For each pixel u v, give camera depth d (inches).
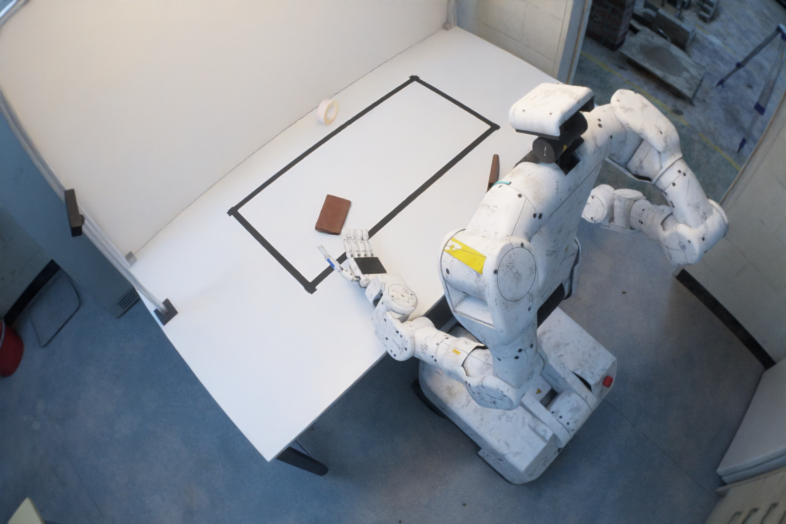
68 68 31.75
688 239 31.71
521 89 64.32
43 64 28.89
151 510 64.48
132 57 37.24
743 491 49.82
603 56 112.69
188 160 52.31
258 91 53.86
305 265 52.23
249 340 48.37
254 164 59.41
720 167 94.13
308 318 49.33
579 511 63.13
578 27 66.45
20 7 21.99
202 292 51.16
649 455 66.14
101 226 47.04
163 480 67.32
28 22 24.13
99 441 70.00
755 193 54.02
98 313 82.36
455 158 58.37
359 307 49.71
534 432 56.12
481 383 35.08
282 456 46.06
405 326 42.79
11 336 74.10
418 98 63.72
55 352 78.32
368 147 59.73
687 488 62.05
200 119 49.79
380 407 73.33
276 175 58.31
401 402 73.59
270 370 46.81
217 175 57.75
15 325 81.29
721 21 132.62
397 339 42.58
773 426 49.95
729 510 49.72
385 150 59.38
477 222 30.34
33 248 78.35
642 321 77.57
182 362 77.51
